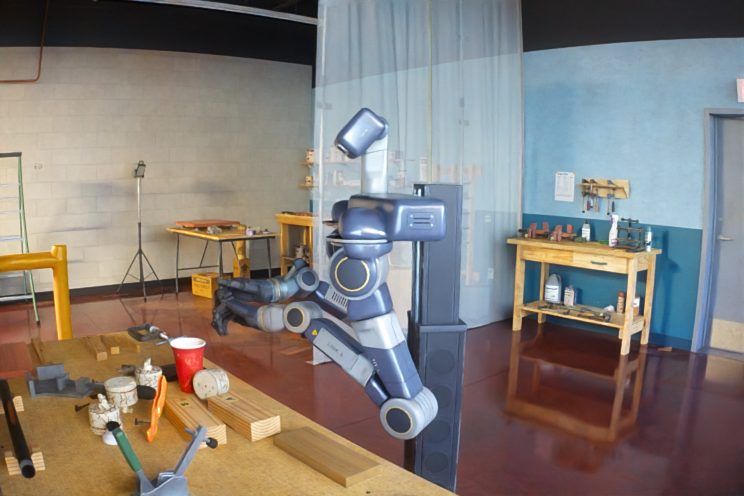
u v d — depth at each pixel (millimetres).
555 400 3537
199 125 7289
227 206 7728
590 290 5257
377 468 872
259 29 7657
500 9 5697
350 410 3415
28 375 1097
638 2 4485
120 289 6817
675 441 2780
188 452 743
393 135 7137
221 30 7273
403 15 6803
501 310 6095
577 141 5217
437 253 1289
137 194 6840
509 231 5941
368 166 1292
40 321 5111
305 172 8504
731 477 2279
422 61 6645
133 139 6701
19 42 5446
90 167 6367
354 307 1098
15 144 5657
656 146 4591
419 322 1316
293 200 8426
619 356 4430
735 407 3143
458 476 2589
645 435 2904
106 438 912
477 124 6126
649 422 3077
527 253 5161
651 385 3705
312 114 8404
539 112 5508
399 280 5273
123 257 6808
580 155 5210
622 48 4704
